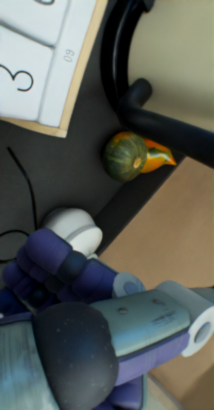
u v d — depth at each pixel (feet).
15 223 0.751
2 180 0.600
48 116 0.396
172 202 1.113
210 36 0.369
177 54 0.434
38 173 0.694
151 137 0.451
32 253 0.216
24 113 0.362
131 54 0.519
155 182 1.143
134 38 0.487
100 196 1.095
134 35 0.483
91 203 1.071
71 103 0.415
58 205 0.882
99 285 0.210
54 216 0.798
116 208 1.157
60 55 0.326
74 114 0.650
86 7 0.291
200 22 0.374
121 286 0.216
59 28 0.296
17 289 0.258
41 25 0.273
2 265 0.830
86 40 0.337
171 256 0.991
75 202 0.961
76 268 0.215
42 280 0.249
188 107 0.525
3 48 0.259
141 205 1.113
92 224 0.838
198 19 0.375
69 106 0.416
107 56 0.543
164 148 0.963
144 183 1.165
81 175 0.875
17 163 0.552
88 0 0.285
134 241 1.093
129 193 1.170
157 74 0.506
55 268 0.215
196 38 0.389
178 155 1.167
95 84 0.629
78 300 0.246
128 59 0.536
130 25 0.480
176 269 0.956
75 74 0.375
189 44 0.404
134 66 0.536
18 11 0.239
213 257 0.916
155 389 0.694
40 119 0.391
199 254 0.947
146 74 0.528
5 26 0.261
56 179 0.778
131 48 0.508
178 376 0.736
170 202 1.118
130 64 0.542
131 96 0.503
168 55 0.451
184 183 1.137
